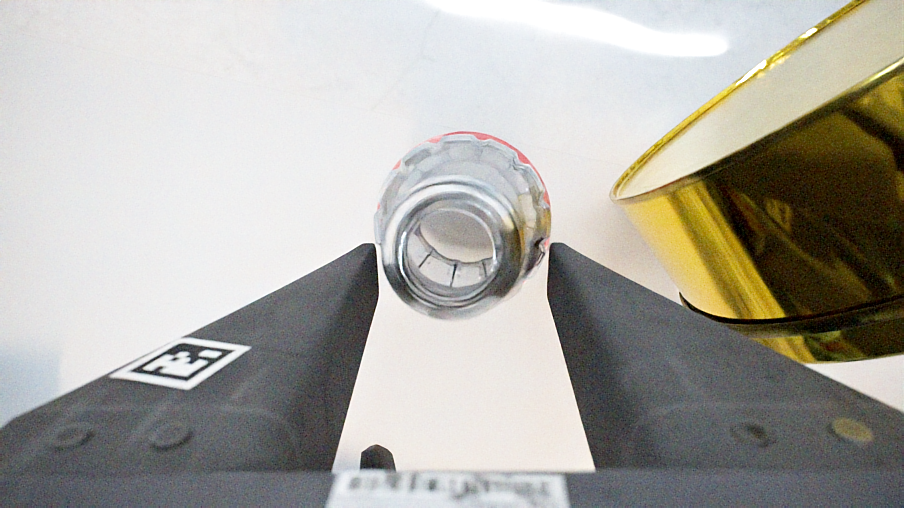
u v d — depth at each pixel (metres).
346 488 0.053
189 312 0.275
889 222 0.121
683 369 0.087
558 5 0.254
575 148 0.262
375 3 0.254
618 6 0.253
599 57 0.256
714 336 0.098
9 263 0.272
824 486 0.054
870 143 0.116
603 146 0.262
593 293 0.118
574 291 0.123
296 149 0.264
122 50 0.258
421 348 0.276
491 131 0.261
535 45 0.256
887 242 0.123
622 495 0.053
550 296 0.152
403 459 0.284
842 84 0.132
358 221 0.268
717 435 0.072
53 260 0.272
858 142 0.117
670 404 0.079
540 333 0.275
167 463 0.068
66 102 0.262
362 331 0.132
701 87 0.258
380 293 0.273
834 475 0.055
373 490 0.053
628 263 0.270
